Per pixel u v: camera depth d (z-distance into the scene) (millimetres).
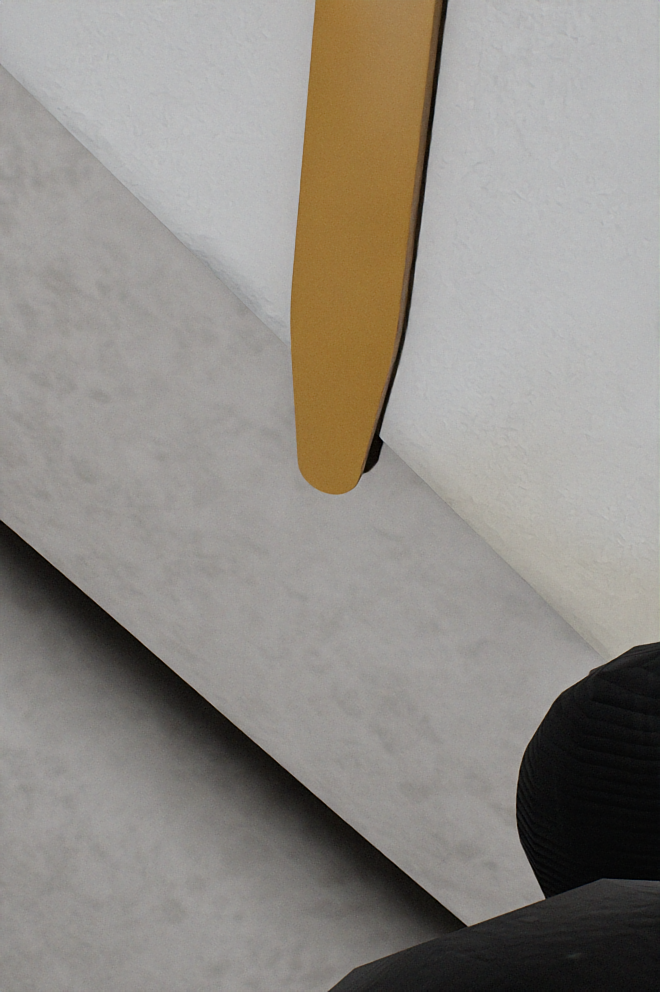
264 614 374
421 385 336
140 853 425
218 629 381
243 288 337
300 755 394
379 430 343
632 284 316
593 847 102
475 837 385
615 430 330
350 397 337
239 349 346
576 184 310
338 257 324
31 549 424
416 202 318
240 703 392
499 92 306
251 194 328
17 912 436
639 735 102
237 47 315
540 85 304
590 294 319
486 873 390
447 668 367
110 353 354
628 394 325
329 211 321
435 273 325
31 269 350
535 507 342
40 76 329
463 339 330
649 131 302
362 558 361
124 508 371
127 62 323
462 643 364
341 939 429
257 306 338
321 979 430
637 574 342
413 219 319
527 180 312
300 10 309
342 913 429
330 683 377
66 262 347
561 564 346
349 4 302
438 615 363
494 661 364
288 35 312
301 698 383
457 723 373
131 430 361
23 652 417
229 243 334
